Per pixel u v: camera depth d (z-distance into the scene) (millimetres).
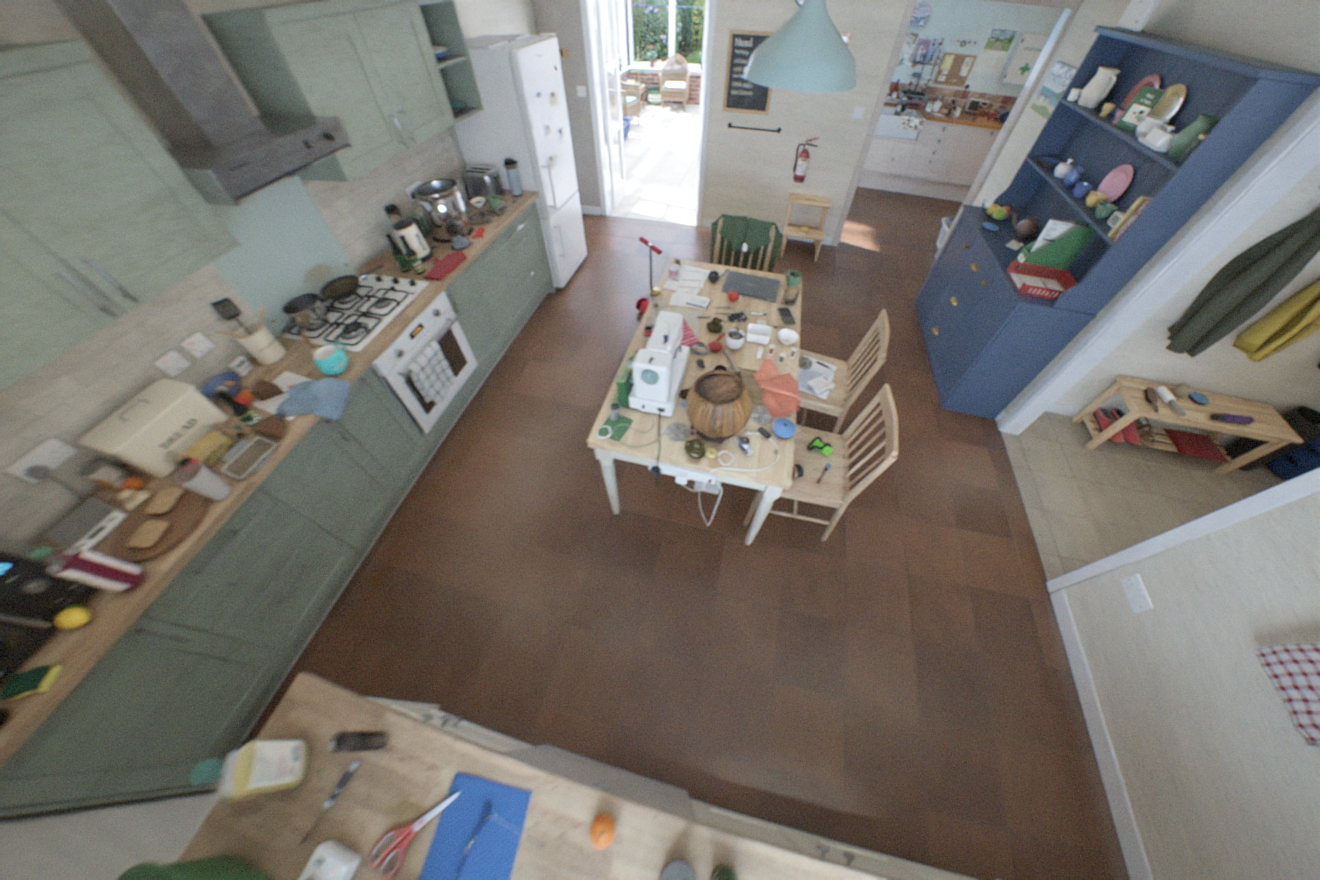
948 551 2144
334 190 2040
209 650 1374
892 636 1884
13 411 1149
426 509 2316
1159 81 1765
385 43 1814
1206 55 1392
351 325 1917
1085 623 1756
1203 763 1208
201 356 1624
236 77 1528
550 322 3381
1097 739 1559
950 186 4952
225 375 1678
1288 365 2063
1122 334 1939
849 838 1427
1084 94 2088
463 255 2336
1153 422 2591
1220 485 2371
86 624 1079
